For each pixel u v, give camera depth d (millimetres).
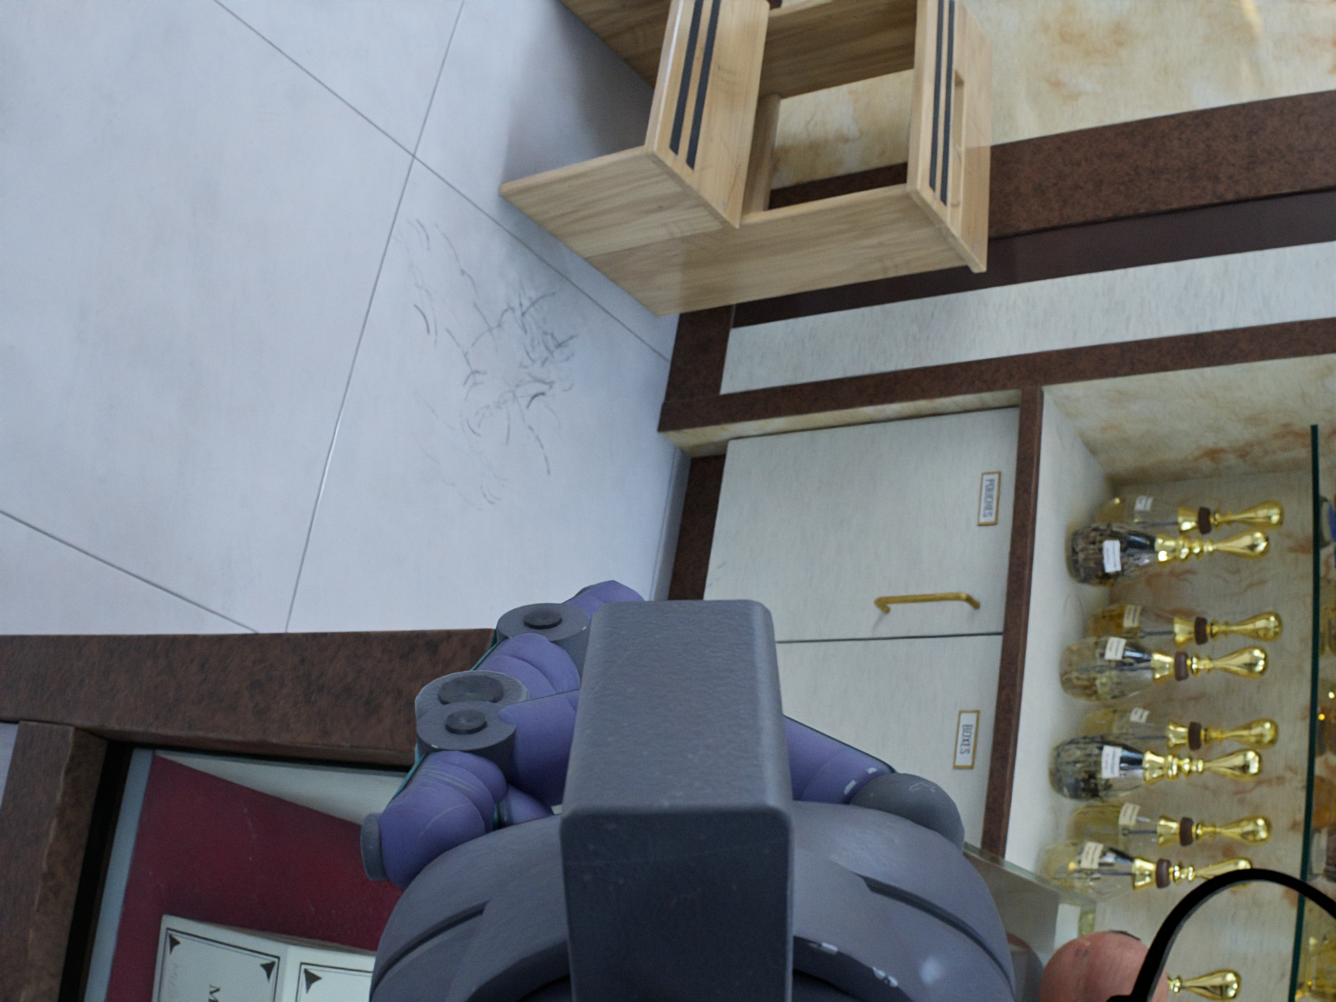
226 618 1363
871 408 1832
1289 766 1639
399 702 432
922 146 1628
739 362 1977
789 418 1900
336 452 1507
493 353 1734
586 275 1902
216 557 1359
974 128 1780
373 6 1589
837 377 1873
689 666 102
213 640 498
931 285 1850
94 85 1255
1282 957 1545
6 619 1148
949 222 1673
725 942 88
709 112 1717
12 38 1171
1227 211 1638
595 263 1903
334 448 1505
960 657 1662
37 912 505
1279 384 1580
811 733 141
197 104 1366
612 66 1988
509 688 165
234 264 1402
